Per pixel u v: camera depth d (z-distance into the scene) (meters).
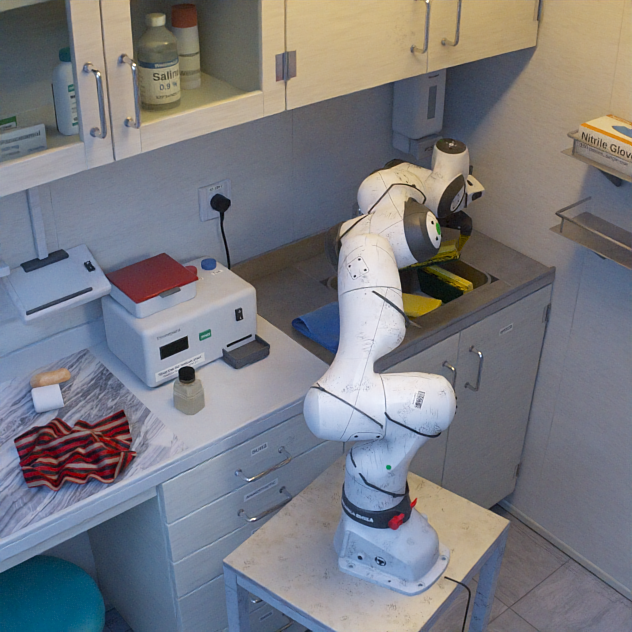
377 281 1.538
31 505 1.595
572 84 2.060
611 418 2.334
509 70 2.194
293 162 2.185
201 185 2.036
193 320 1.859
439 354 2.115
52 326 1.941
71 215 1.850
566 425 2.477
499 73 2.223
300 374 1.932
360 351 1.508
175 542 1.802
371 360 1.512
